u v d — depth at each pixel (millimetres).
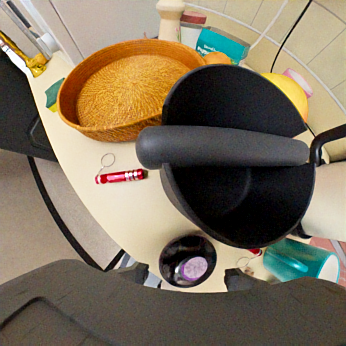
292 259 79
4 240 305
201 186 151
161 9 115
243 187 154
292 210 61
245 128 133
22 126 394
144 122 131
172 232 150
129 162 165
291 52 143
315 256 71
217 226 99
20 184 638
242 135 61
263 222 77
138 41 179
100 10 102
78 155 161
